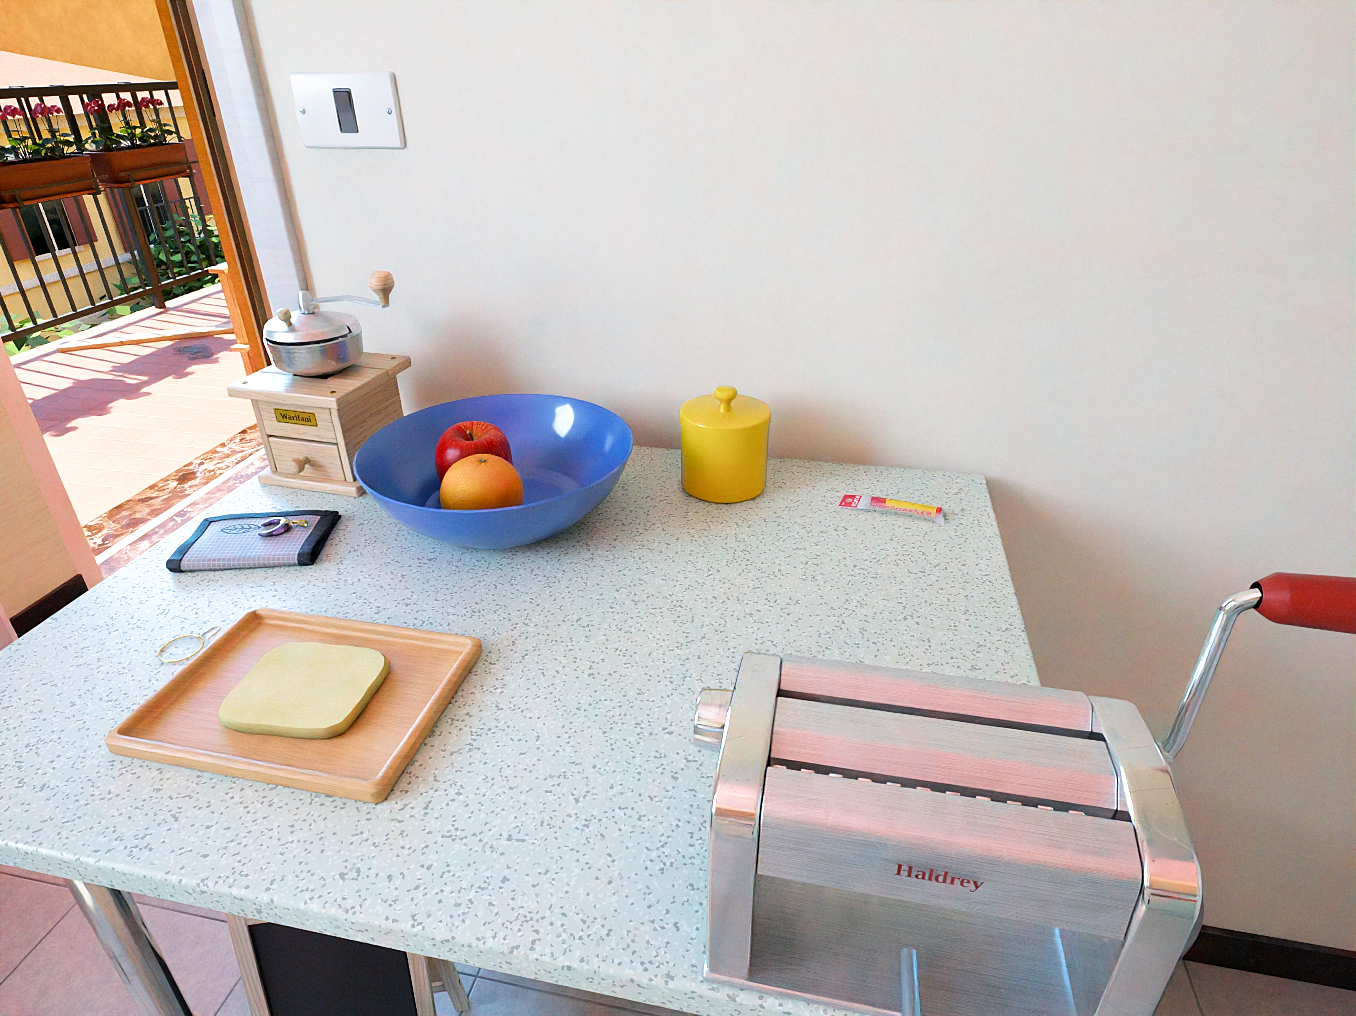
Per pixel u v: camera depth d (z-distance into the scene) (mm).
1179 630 922
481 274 892
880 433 884
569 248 857
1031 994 382
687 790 497
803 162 769
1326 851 1027
